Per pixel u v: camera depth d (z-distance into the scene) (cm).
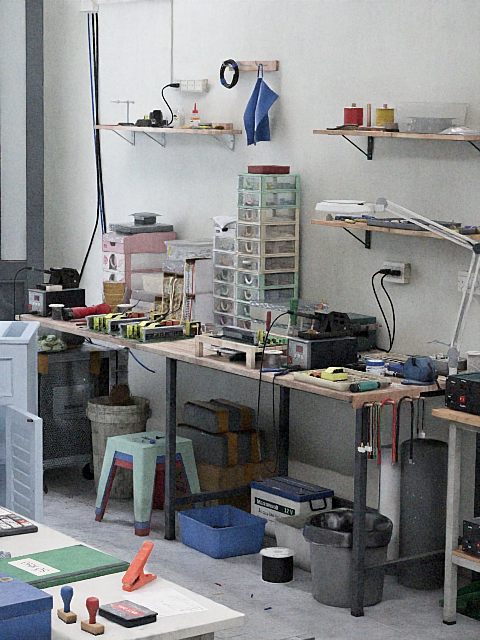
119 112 748.8
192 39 697.5
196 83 692.0
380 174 604.8
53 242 806.5
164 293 674.7
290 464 661.6
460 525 582.6
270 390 669.2
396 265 596.3
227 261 651.1
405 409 602.4
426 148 583.7
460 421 510.6
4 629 271.1
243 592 559.6
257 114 649.0
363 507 530.4
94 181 770.9
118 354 713.5
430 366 531.6
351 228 620.4
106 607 294.0
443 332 583.0
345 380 532.1
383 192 604.1
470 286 561.3
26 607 273.3
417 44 583.8
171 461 619.7
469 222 568.5
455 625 527.6
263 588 564.5
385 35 597.4
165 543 619.4
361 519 530.5
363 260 616.0
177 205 715.4
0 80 767.7
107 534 630.9
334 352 559.6
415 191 589.9
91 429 690.3
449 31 570.1
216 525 628.3
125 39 740.5
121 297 689.1
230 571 584.0
